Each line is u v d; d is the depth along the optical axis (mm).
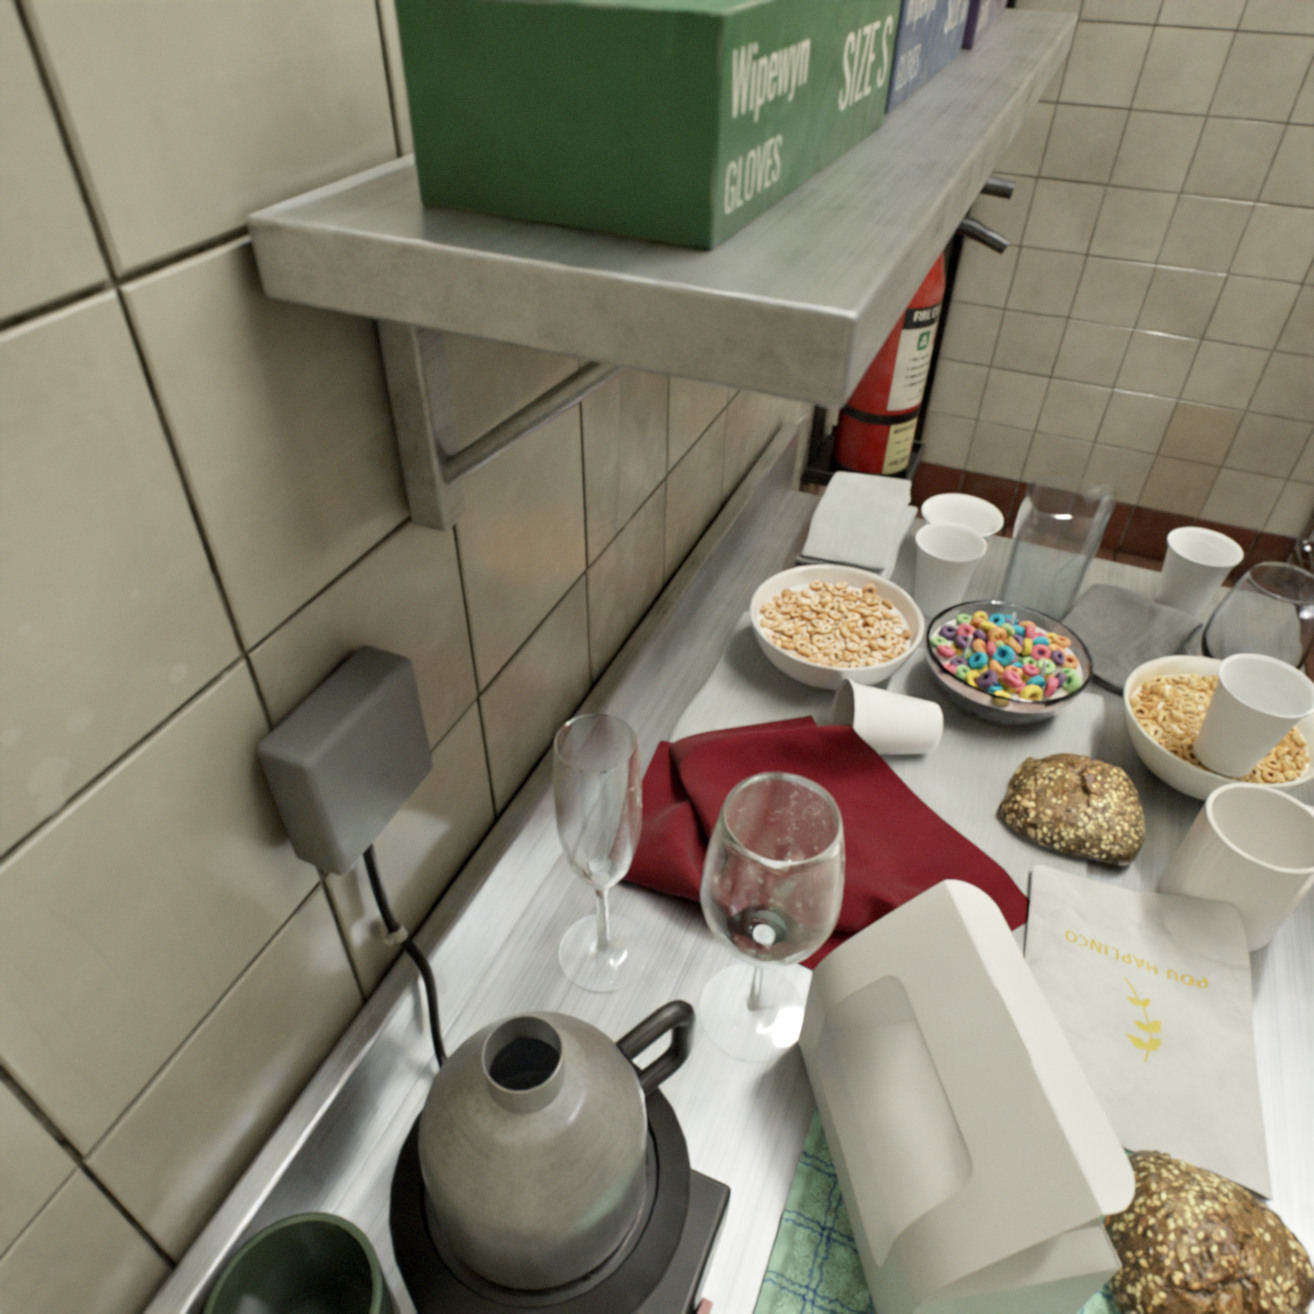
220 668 388
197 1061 442
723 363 291
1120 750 862
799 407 1229
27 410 284
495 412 532
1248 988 668
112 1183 410
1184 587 975
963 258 2397
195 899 411
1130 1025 656
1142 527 2620
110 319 301
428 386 423
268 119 337
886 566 972
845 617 925
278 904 468
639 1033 505
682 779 796
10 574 293
